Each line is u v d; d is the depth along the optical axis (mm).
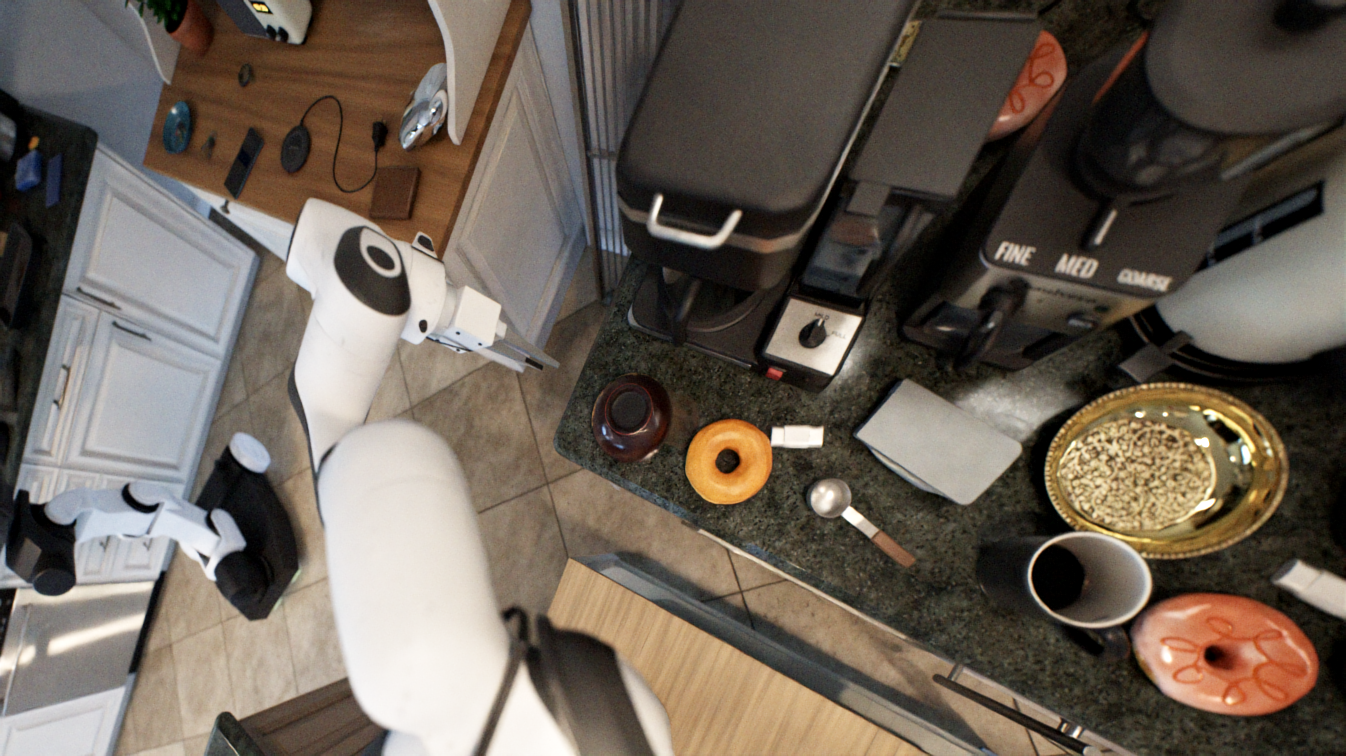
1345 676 433
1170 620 472
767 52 398
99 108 2191
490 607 284
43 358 1829
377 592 268
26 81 1974
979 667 564
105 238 1866
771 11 397
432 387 1966
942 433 558
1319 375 457
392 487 296
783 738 735
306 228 495
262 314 2489
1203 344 467
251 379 2510
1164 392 488
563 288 1668
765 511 667
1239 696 450
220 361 2468
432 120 924
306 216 497
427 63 1036
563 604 907
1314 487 456
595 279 1527
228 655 2511
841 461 628
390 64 1085
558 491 1693
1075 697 523
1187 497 491
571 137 1241
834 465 632
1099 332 525
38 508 1581
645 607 837
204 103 1424
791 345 604
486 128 977
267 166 1276
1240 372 468
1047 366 543
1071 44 544
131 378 2148
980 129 395
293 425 2346
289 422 2361
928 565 584
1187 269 381
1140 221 393
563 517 1681
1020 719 751
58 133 1779
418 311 559
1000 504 556
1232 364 467
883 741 679
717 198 414
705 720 786
